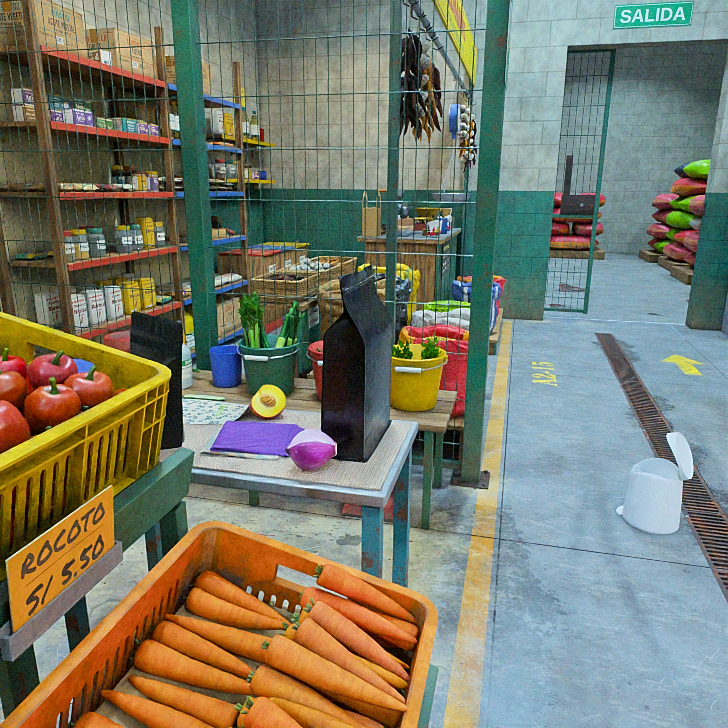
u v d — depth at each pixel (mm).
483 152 2252
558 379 4057
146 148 4207
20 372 831
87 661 636
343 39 5637
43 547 589
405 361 2177
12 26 2788
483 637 1714
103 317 3353
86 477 751
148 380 786
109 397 774
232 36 5348
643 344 5001
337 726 618
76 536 637
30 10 2670
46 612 604
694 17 4953
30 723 562
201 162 2544
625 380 4052
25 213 3222
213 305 2737
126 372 844
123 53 3387
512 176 5600
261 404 1209
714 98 11145
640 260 11033
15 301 3200
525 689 1537
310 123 5910
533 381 4006
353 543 2160
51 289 3442
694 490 2573
